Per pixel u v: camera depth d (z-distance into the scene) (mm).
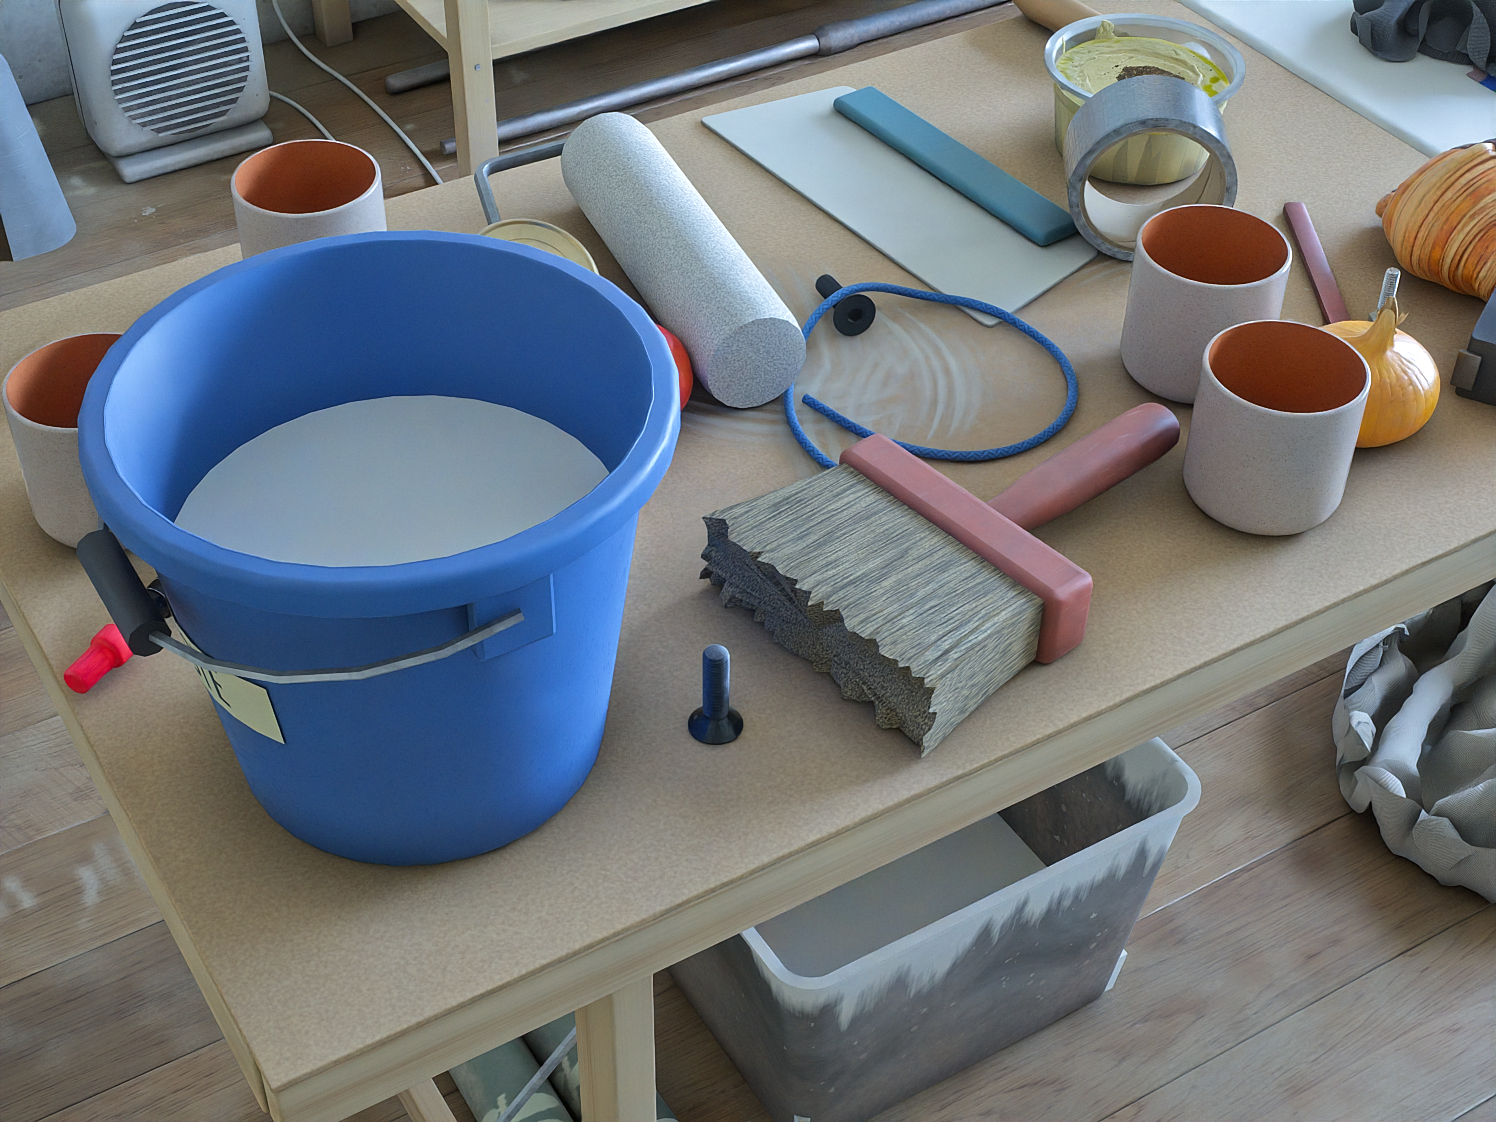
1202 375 1041
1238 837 1900
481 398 946
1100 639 1010
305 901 887
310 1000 849
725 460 1108
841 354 1178
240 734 867
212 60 2668
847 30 2952
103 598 816
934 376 1164
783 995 1495
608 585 841
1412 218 1197
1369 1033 1744
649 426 814
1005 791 973
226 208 2657
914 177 1312
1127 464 1067
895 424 1132
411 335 932
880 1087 1642
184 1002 1756
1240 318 1101
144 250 2585
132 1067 1708
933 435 1125
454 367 940
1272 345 1075
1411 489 1095
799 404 1144
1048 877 1538
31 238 2562
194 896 888
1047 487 1043
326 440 924
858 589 971
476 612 768
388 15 3041
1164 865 1875
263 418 925
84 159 2742
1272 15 1481
